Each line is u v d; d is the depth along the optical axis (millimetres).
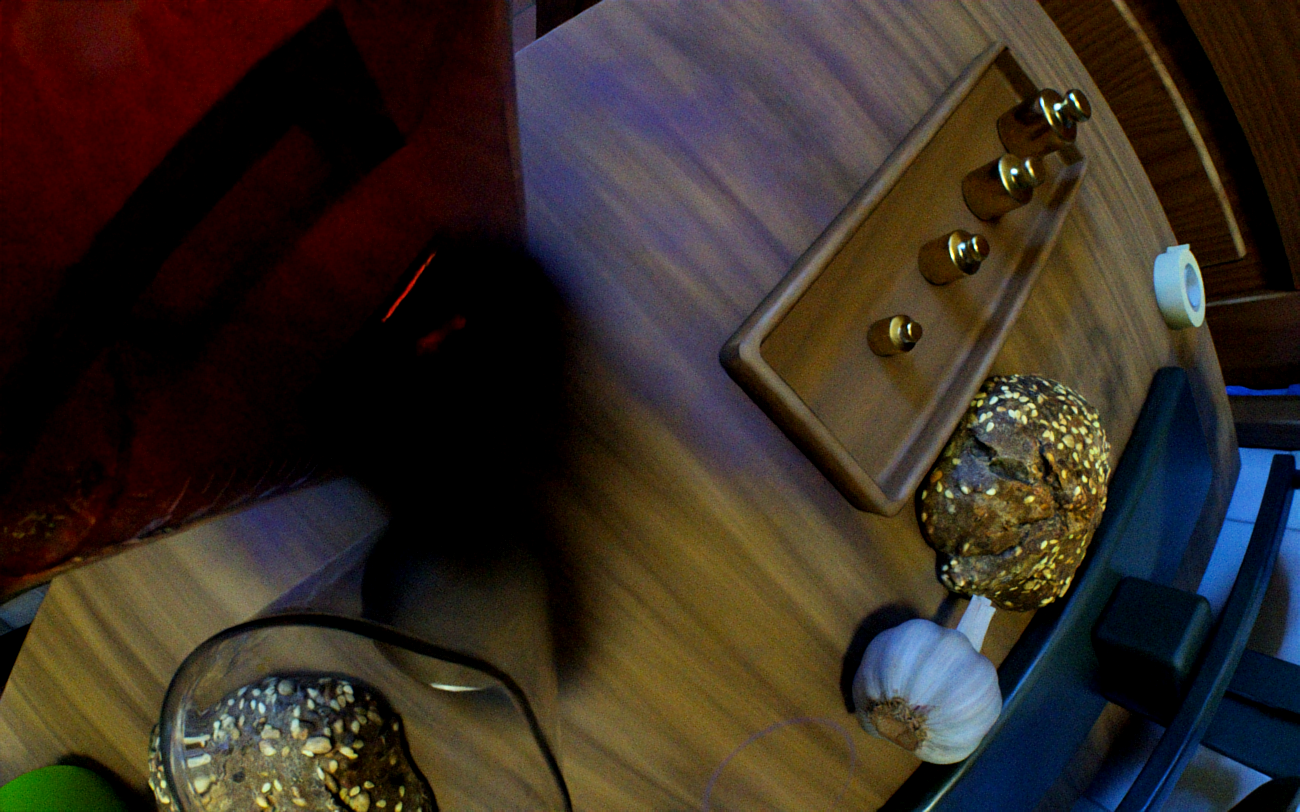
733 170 162
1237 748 109
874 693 147
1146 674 154
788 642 171
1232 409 297
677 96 157
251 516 134
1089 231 205
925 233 170
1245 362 276
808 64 167
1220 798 155
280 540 136
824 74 169
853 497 164
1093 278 205
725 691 167
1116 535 188
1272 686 110
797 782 175
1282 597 194
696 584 163
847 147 171
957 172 173
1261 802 61
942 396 170
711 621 165
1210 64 169
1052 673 179
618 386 156
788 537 169
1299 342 214
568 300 152
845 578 175
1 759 100
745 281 164
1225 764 166
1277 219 187
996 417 161
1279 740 93
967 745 121
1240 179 204
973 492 162
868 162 173
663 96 156
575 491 155
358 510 141
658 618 161
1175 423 198
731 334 163
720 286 162
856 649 178
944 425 158
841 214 161
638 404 158
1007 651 198
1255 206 204
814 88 168
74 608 116
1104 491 159
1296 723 90
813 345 161
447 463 147
